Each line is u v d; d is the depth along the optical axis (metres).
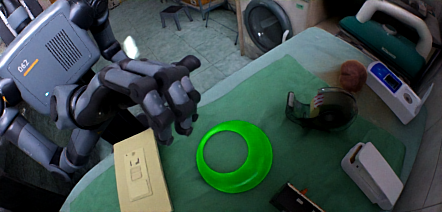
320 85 0.269
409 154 0.162
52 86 0.358
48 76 0.338
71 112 0.173
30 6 0.297
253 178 0.200
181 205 0.202
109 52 0.649
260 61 0.328
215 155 0.236
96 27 0.491
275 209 0.181
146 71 0.135
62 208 0.212
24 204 0.405
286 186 0.147
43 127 0.653
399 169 0.157
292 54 0.326
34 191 0.424
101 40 0.565
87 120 0.162
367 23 0.302
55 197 0.521
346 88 0.245
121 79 0.120
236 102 0.281
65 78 0.389
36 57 0.290
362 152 0.159
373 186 0.148
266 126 0.245
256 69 0.317
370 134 0.201
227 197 0.200
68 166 0.342
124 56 0.696
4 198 0.311
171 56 1.852
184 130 0.145
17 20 0.222
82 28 0.385
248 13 1.138
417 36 0.566
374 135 0.198
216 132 0.253
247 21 1.207
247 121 0.257
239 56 1.647
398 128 0.191
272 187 0.197
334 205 0.165
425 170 0.154
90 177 0.244
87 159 0.368
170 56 1.856
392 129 0.194
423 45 0.192
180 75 0.142
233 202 0.195
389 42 0.263
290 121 0.243
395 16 0.226
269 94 0.279
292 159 0.212
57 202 0.544
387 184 0.132
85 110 0.154
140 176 0.193
